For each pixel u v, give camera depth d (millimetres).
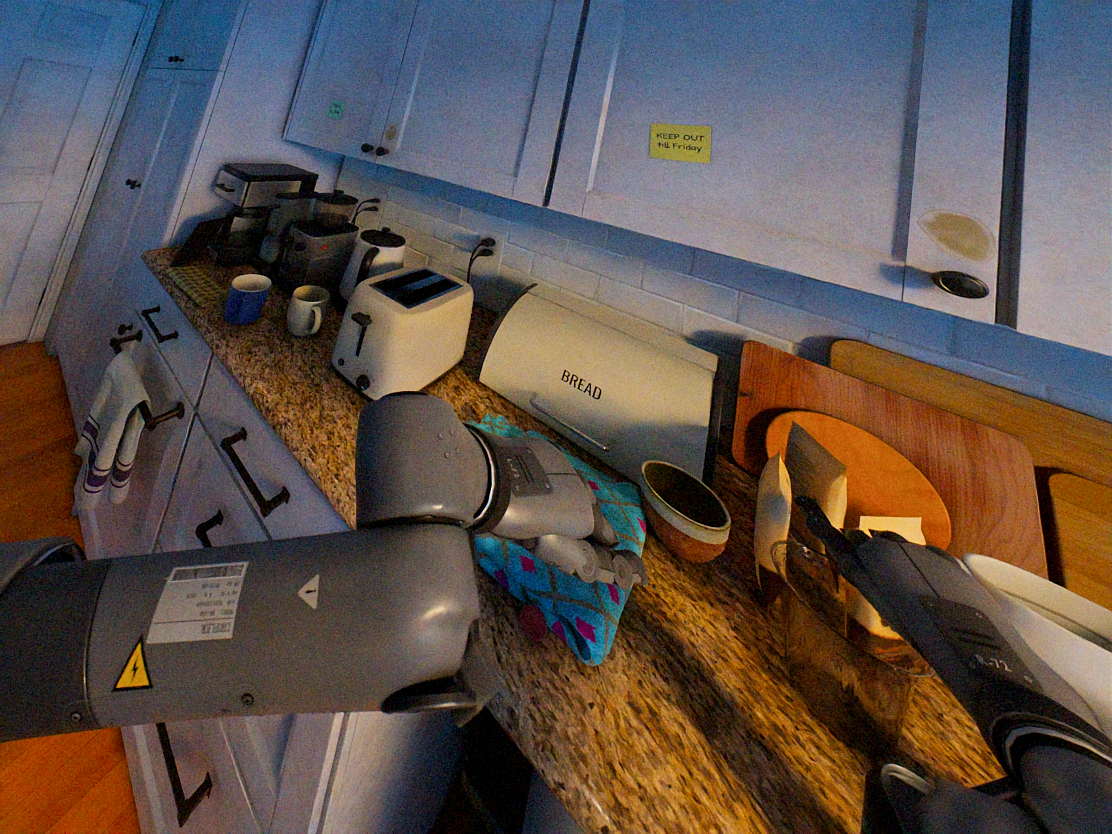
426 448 240
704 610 397
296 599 190
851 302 635
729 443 645
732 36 590
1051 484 465
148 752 585
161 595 200
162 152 1308
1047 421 493
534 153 736
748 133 549
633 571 278
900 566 302
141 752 587
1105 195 367
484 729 736
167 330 879
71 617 198
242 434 616
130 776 586
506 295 995
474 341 845
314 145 1193
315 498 502
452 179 839
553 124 727
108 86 1708
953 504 487
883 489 508
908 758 314
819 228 482
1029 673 245
